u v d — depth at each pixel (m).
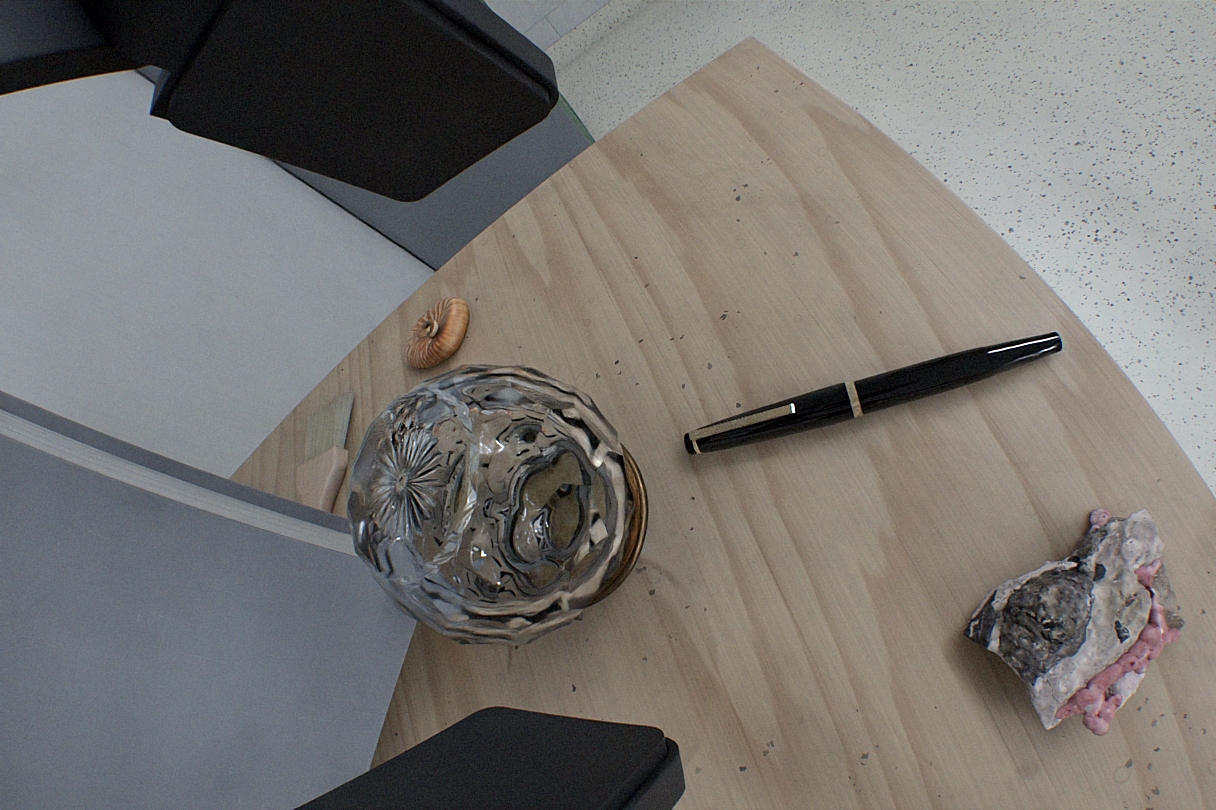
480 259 0.317
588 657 0.203
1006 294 0.163
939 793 0.130
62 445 0.164
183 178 0.593
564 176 0.302
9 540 0.125
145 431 0.414
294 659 0.189
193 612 0.166
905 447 0.168
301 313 0.700
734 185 0.237
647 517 0.201
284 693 0.186
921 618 0.150
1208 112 0.653
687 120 0.266
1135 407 0.132
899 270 0.186
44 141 0.398
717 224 0.235
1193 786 0.092
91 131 0.466
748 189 0.232
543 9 1.517
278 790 0.183
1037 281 0.159
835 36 1.162
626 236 0.261
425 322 0.299
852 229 0.201
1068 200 0.783
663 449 0.214
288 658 0.187
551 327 0.267
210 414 0.492
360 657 0.205
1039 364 0.152
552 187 0.304
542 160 1.016
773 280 0.212
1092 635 0.111
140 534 0.154
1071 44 0.835
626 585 0.204
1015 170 0.849
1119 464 0.131
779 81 0.244
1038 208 0.810
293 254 0.745
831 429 0.183
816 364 0.193
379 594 0.209
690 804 0.165
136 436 0.403
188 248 0.557
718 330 0.218
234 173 0.697
